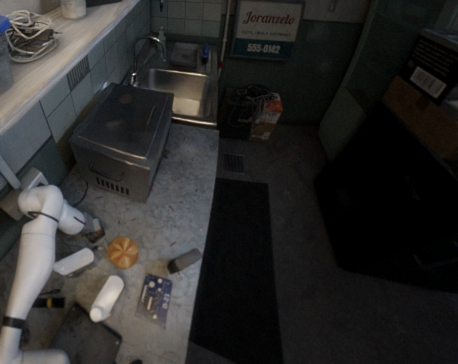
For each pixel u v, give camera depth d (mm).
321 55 1102
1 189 429
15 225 449
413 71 363
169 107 676
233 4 1388
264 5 1205
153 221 495
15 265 356
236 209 878
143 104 700
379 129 457
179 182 626
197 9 1537
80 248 426
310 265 412
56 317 230
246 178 1072
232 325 324
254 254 577
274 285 406
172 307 234
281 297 352
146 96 738
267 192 901
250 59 1435
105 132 600
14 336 94
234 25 1365
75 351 152
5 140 464
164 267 339
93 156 563
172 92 1370
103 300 229
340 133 846
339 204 514
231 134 1452
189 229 439
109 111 689
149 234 452
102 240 450
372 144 469
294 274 411
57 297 278
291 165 1007
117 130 602
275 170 1032
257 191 940
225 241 706
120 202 588
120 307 251
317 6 1047
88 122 648
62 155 693
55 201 330
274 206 791
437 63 274
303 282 365
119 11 545
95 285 311
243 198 933
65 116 707
